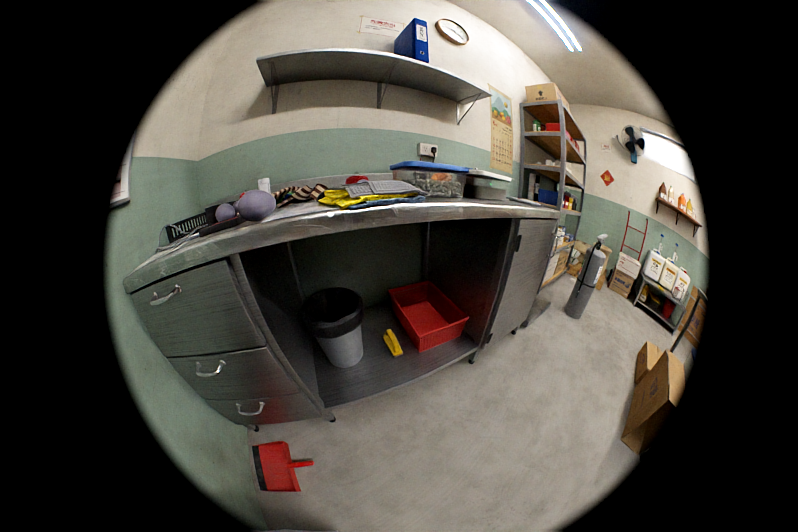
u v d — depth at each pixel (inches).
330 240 35.48
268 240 9.46
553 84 25.06
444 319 40.04
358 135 29.01
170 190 8.82
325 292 29.05
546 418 19.88
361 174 31.88
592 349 30.66
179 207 12.02
